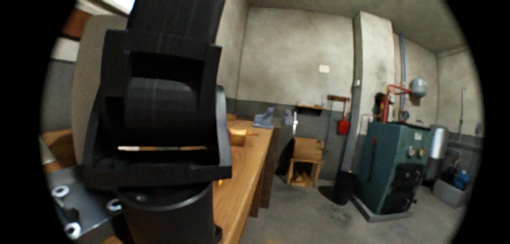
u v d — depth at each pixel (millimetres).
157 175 56
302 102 1843
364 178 1393
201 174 68
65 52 163
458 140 1096
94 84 114
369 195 1225
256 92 2054
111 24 109
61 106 191
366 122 1665
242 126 802
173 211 52
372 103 1627
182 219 55
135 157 71
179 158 85
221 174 75
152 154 81
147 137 63
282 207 1346
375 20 1464
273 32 1924
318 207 1357
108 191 91
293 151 1799
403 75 1705
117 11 299
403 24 1339
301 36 1880
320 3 1597
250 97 2073
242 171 228
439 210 867
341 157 1995
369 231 922
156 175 56
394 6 1107
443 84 1430
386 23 1438
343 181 1342
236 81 2026
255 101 2070
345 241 859
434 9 708
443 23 782
